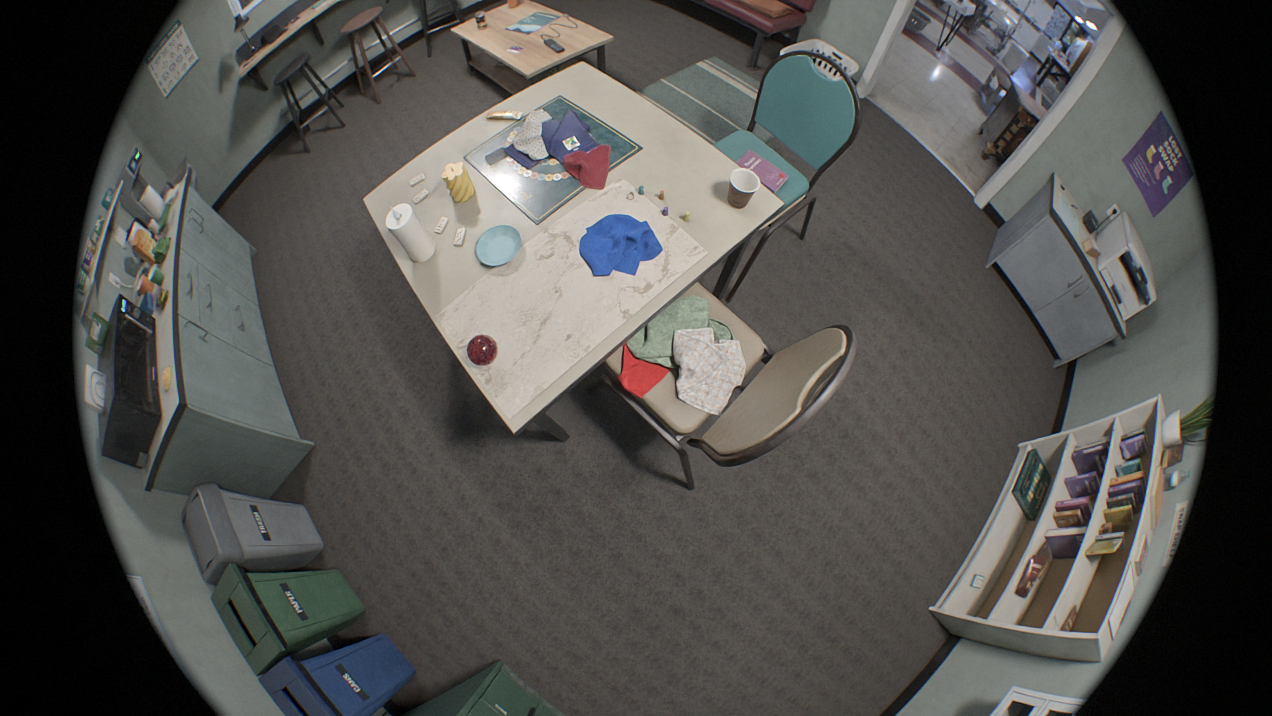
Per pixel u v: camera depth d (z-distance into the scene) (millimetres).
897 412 1629
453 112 2145
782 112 1338
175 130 998
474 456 1497
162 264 753
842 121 1177
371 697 739
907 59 2820
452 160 1074
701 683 1208
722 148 1436
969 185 2212
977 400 1659
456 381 1595
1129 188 852
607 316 924
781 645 1271
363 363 1591
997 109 2138
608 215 983
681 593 1356
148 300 646
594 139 1105
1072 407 1493
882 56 1998
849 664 1215
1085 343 1413
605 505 1466
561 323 913
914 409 1635
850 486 1514
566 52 1741
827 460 1551
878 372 1690
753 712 1143
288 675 496
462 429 1530
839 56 2275
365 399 1537
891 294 1833
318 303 1677
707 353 1110
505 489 1463
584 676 1204
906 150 2243
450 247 971
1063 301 1486
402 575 1290
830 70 2431
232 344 1126
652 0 2748
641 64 2340
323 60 1935
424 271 946
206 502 661
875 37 1921
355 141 2079
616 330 915
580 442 1543
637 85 2250
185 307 817
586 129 1106
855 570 1384
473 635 1232
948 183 2182
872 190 2066
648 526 1445
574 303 931
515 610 1293
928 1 4110
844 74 1061
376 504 1386
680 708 1158
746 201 1007
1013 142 2020
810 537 1440
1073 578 598
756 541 1434
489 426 1542
